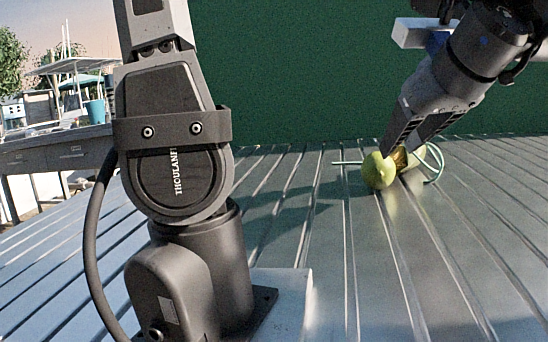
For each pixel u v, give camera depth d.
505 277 0.245
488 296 0.228
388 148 0.409
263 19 0.913
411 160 0.558
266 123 1.006
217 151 0.162
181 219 0.169
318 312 0.249
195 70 0.152
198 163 0.161
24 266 0.351
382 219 0.405
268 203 0.509
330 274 0.301
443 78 0.274
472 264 0.276
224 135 0.160
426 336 0.206
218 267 0.192
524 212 0.357
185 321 0.166
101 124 1.096
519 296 0.217
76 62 5.782
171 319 0.167
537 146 0.675
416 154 0.537
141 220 0.488
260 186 0.613
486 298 0.226
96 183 0.157
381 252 0.327
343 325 0.230
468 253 0.296
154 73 0.146
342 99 0.942
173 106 0.152
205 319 0.184
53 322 0.245
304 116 0.978
